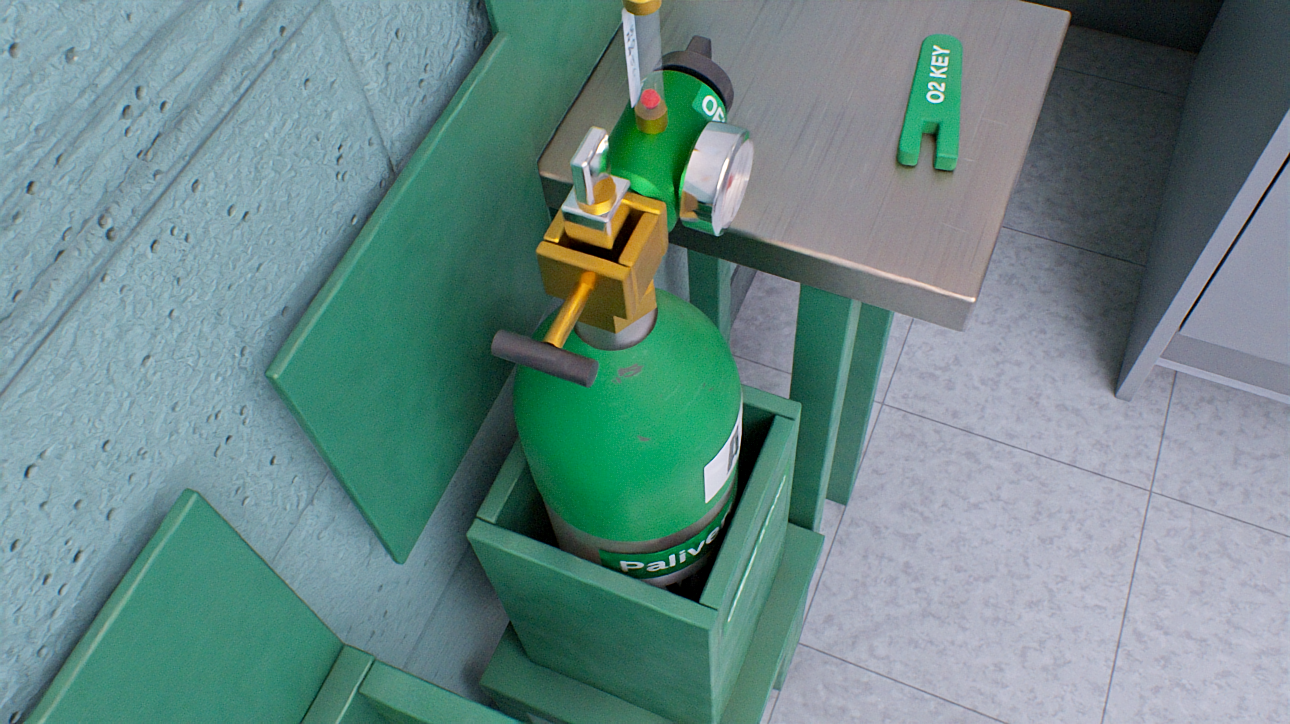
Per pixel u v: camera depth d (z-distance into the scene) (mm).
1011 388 1312
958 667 1146
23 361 345
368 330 481
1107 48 1592
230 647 455
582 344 483
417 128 524
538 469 539
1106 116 1525
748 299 1397
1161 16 1547
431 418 570
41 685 399
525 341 421
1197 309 1124
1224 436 1266
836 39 646
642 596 580
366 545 612
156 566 392
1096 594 1178
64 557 389
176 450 430
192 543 408
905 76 628
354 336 471
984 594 1184
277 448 497
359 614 631
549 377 503
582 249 434
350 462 503
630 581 585
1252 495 1227
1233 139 1088
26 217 329
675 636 602
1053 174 1477
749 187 592
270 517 509
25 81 314
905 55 637
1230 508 1221
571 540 601
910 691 1135
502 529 604
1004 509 1233
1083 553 1202
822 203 583
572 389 494
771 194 588
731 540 594
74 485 383
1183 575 1184
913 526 1228
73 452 377
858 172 593
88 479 388
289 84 425
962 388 1315
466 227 539
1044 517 1226
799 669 1153
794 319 1378
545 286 450
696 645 600
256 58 403
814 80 630
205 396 436
